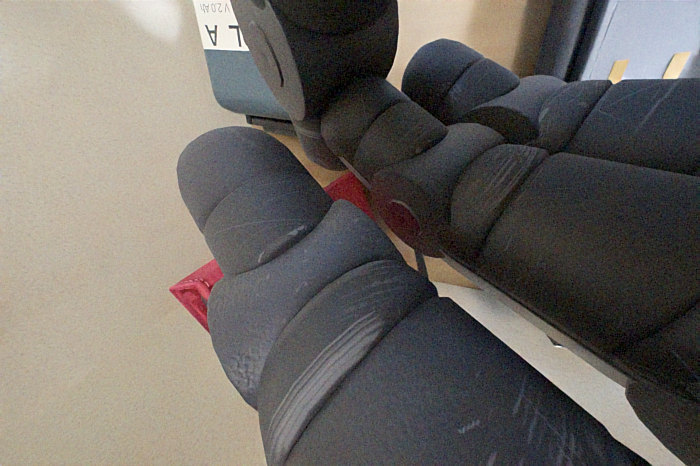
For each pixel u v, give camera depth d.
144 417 0.125
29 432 0.119
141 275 0.172
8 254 0.112
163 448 0.113
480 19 0.130
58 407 0.130
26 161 0.114
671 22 0.092
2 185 0.108
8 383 0.117
